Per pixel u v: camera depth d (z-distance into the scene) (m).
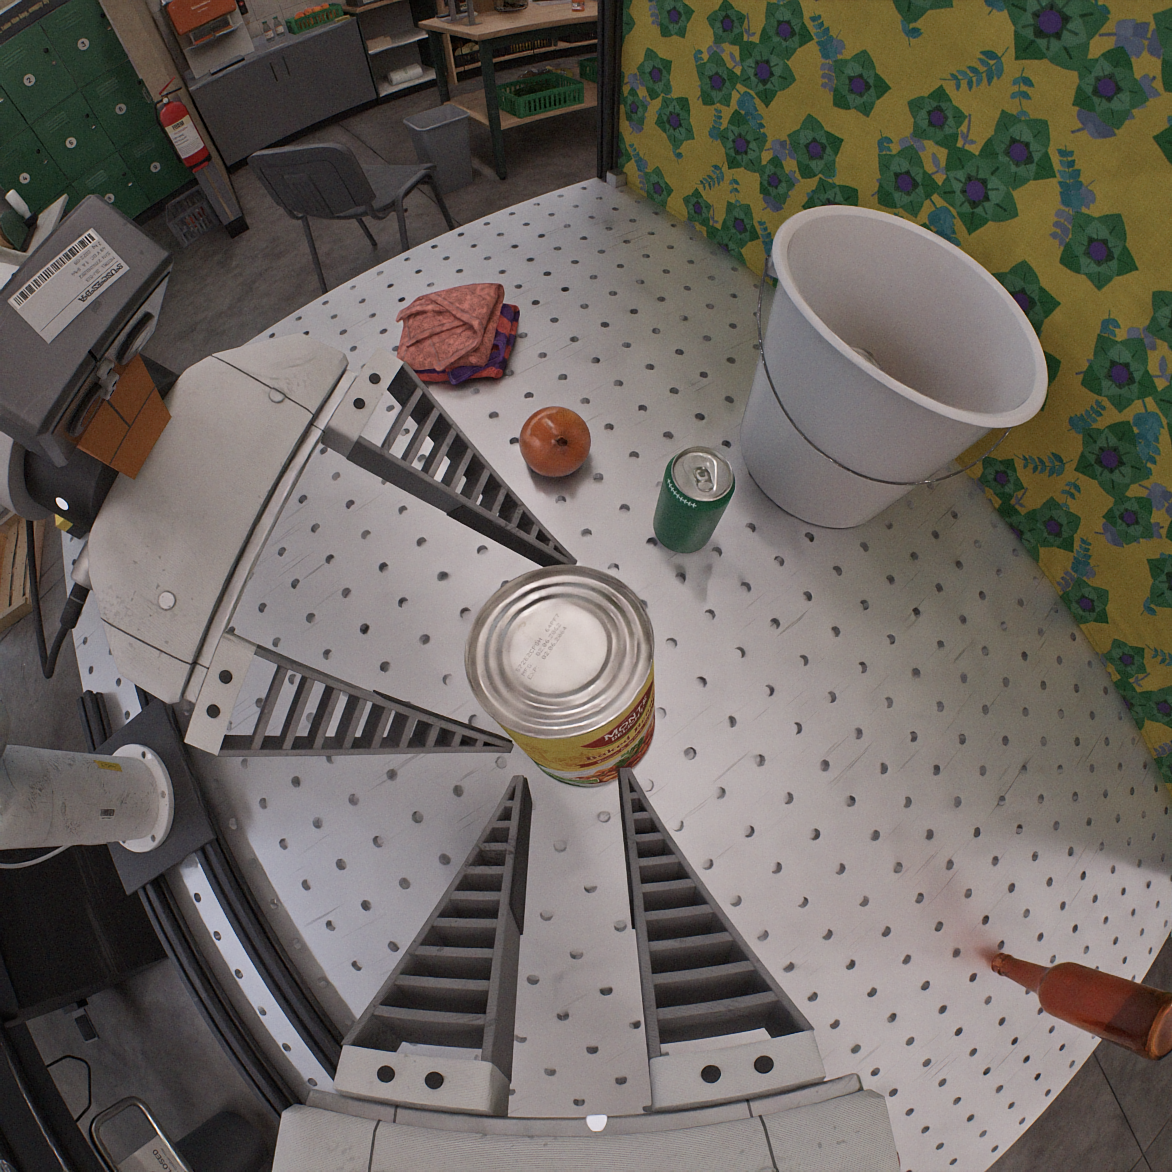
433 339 0.597
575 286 0.688
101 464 0.102
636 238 0.732
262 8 1.819
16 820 0.226
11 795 0.230
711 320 0.664
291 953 0.398
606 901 0.429
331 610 0.525
